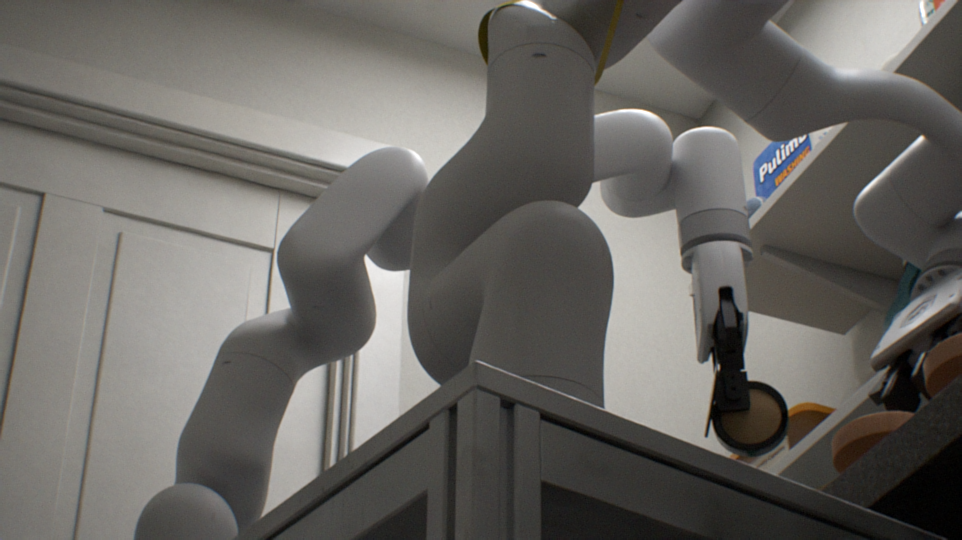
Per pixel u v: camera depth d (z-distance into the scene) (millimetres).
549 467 838
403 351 2568
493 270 1205
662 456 889
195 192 2647
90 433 2362
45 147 2580
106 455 2351
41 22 2630
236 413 1654
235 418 1651
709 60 1486
